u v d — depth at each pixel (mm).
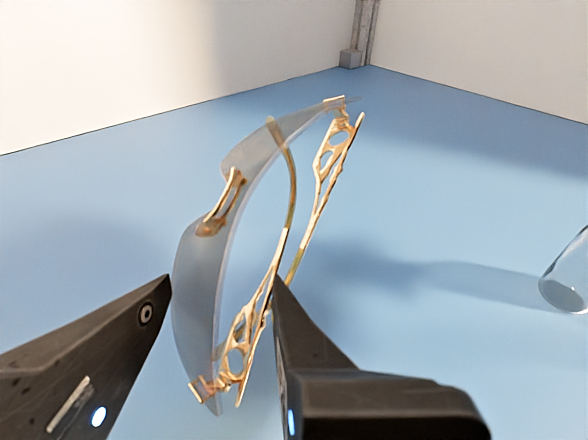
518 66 574
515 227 330
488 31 583
